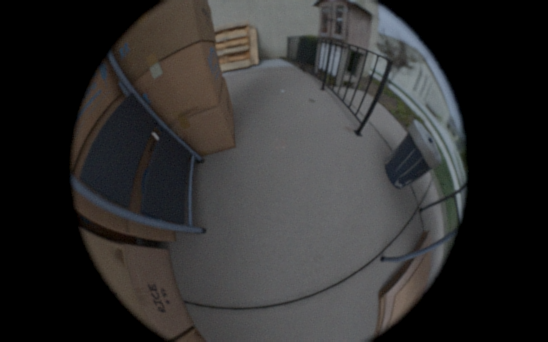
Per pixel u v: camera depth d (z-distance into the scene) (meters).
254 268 0.401
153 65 0.185
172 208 0.343
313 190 0.569
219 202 0.557
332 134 0.760
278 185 0.592
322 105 0.957
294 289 0.339
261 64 1.900
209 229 0.489
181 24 0.106
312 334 0.151
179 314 0.151
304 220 0.500
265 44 1.880
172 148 0.429
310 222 0.493
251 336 0.168
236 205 0.549
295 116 0.864
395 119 0.956
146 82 0.221
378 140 0.737
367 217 0.468
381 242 0.381
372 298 0.203
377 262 0.328
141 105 0.246
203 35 0.216
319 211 0.515
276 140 0.741
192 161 0.571
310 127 0.796
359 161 0.641
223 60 1.617
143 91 0.241
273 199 0.558
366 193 0.534
